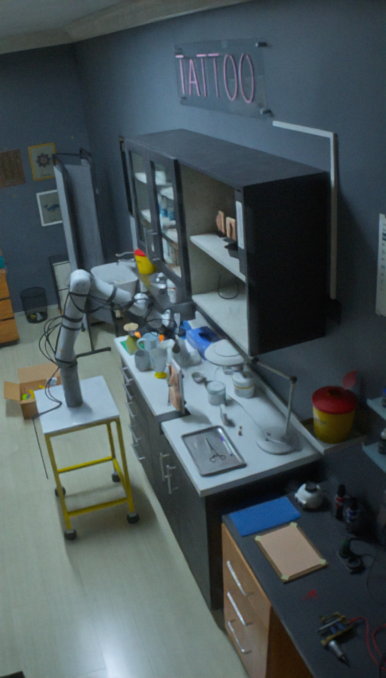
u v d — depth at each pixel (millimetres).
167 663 2304
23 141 5311
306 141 1816
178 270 2680
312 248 1830
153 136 2777
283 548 1874
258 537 1939
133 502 3283
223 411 2405
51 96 5216
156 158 2408
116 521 3162
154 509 3207
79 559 2938
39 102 5212
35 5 2532
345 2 1427
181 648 2365
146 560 2872
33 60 5060
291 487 2222
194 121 2733
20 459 3791
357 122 1528
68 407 2936
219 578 2336
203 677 2214
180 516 2639
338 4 1459
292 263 1832
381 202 1512
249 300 1845
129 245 4733
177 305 3348
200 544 2355
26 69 5075
